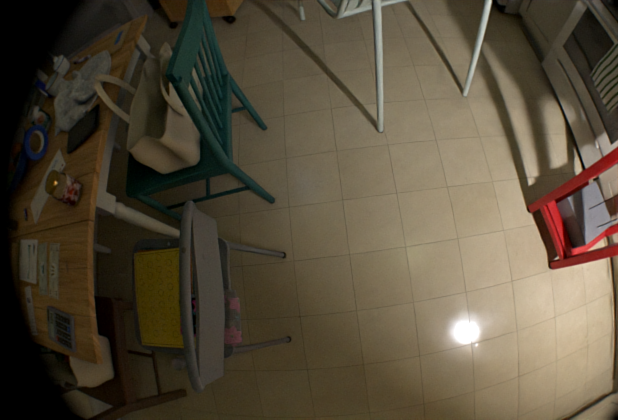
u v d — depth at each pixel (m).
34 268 0.539
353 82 1.484
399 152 1.374
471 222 1.279
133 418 1.071
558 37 1.171
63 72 0.728
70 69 0.748
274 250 1.288
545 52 1.399
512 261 1.225
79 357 0.476
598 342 1.073
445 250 1.255
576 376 1.041
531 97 1.436
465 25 1.588
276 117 1.451
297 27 1.618
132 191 0.899
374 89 1.467
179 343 0.754
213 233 0.653
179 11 1.576
